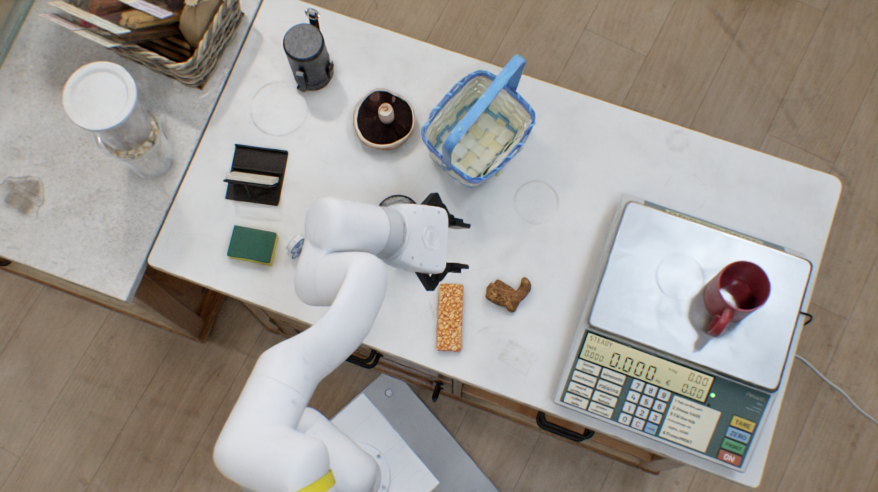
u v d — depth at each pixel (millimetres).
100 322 2654
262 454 1236
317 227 1382
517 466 2532
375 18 2860
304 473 1227
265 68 1924
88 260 1836
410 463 1855
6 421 2594
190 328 2421
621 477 2519
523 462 2534
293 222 1844
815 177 1841
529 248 1820
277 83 1916
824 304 2618
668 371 1657
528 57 2817
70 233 1850
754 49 2806
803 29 2817
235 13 1884
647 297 1656
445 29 2846
